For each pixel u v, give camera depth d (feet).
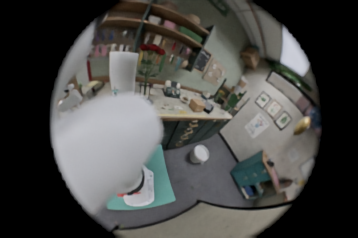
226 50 2.556
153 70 2.492
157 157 1.133
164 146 3.246
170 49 2.011
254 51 2.007
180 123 2.274
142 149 0.186
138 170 0.196
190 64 2.404
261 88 3.327
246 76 4.204
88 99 0.801
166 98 2.342
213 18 1.038
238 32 1.540
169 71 2.822
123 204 0.320
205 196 2.449
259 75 3.203
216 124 3.715
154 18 0.648
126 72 1.056
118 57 0.702
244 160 4.352
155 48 0.778
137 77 2.370
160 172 0.958
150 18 0.608
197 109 2.347
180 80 3.404
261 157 2.587
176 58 2.205
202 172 3.586
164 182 0.856
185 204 1.933
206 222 0.671
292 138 1.352
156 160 1.085
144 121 0.204
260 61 2.712
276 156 2.195
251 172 2.640
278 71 1.778
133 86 1.533
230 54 2.793
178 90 2.613
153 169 0.947
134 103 0.194
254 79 3.663
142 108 0.212
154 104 1.844
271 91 2.672
